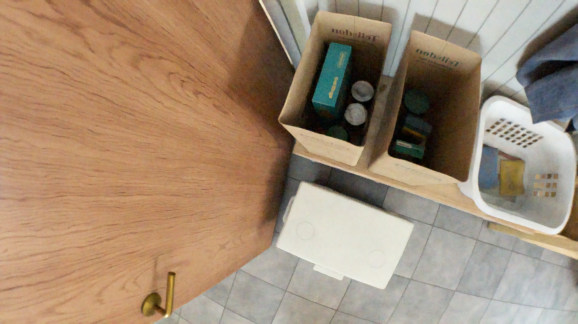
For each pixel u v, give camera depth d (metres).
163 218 0.454
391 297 1.097
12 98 0.145
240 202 0.818
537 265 0.778
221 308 1.386
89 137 0.268
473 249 0.980
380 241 0.843
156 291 0.447
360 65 0.687
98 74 0.257
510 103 0.455
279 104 1.008
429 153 0.662
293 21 0.714
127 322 0.356
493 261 0.919
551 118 0.249
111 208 0.323
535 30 0.239
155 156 0.408
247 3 0.577
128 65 0.303
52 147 0.213
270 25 0.752
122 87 0.305
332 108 0.586
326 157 0.849
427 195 0.725
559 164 0.415
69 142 0.237
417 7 0.416
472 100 0.402
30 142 0.180
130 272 0.371
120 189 0.338
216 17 0.473
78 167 0.257
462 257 0.997
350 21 0.490
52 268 0.213
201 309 1.429
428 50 0.460
